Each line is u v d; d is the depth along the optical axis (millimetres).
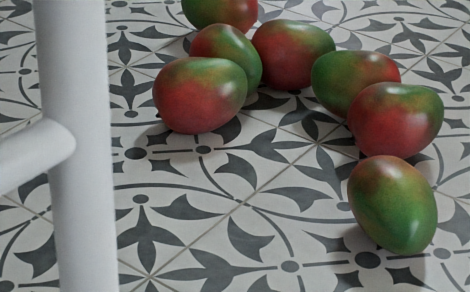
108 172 396
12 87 1209
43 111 376
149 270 894
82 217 398
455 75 1289
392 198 880
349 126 1068
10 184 352
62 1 340
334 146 1109
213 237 944
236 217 976
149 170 1048
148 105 1180
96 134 378
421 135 1044
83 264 413
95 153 383
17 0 1466
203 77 1068
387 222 872
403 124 1031
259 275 894
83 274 417
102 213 402
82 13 345
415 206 877
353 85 1103
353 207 915
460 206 1008
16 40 1335
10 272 881
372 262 917
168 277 886
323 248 935
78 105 366
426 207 885
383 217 874
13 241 924
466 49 1367
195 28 1392
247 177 1043
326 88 1123
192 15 1320
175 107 1071
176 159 1070
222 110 1084
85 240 406
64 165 383
